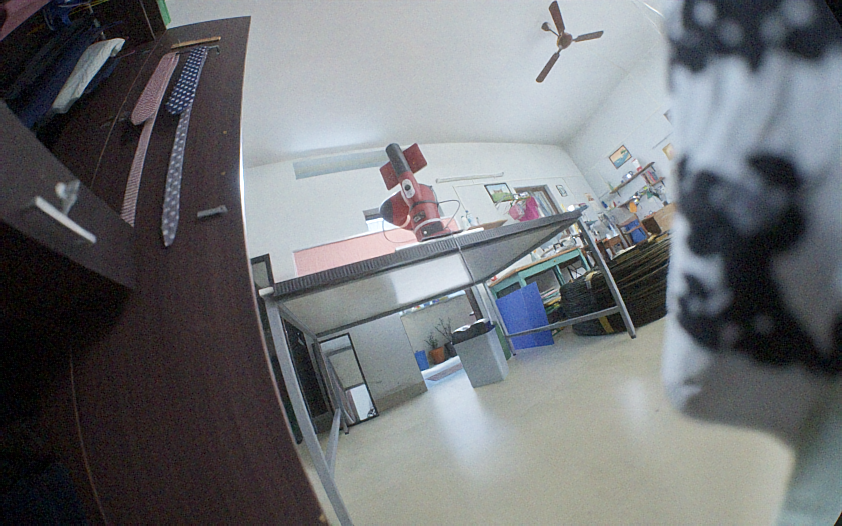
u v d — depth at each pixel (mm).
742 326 58
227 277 415
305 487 324
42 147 124
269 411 357
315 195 2752
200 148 491
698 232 77
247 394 356
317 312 1244
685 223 86
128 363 296
